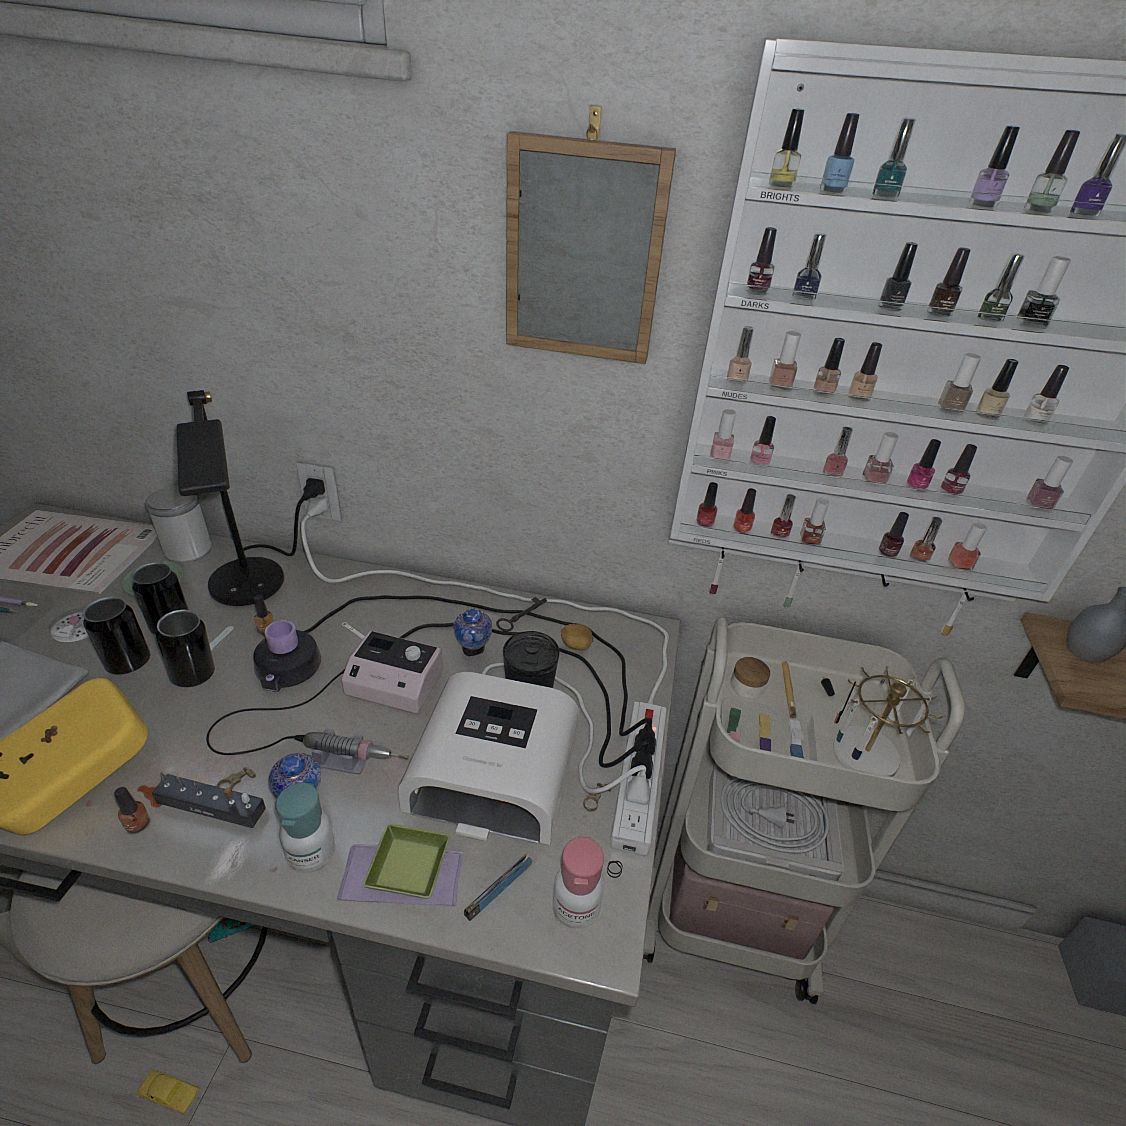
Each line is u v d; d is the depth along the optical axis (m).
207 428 1.051
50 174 1.072
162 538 1.345
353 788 1.010
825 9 0.785
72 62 0.974
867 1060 1.452
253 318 1.144
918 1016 1.522
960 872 1.612
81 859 0.909
